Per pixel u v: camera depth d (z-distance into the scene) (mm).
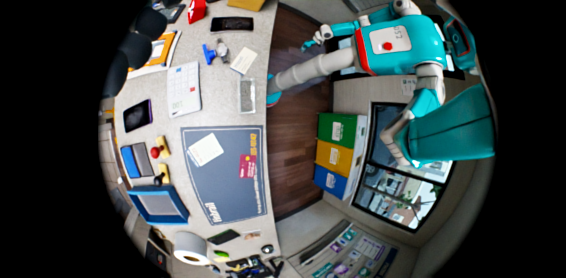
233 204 309
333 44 1645
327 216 1640
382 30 181
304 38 1377
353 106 1517
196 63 182
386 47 194
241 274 308
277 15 1034
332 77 1810
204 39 177
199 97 210
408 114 121
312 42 447
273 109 1320
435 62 95
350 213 1562
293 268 672
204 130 240
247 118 315
